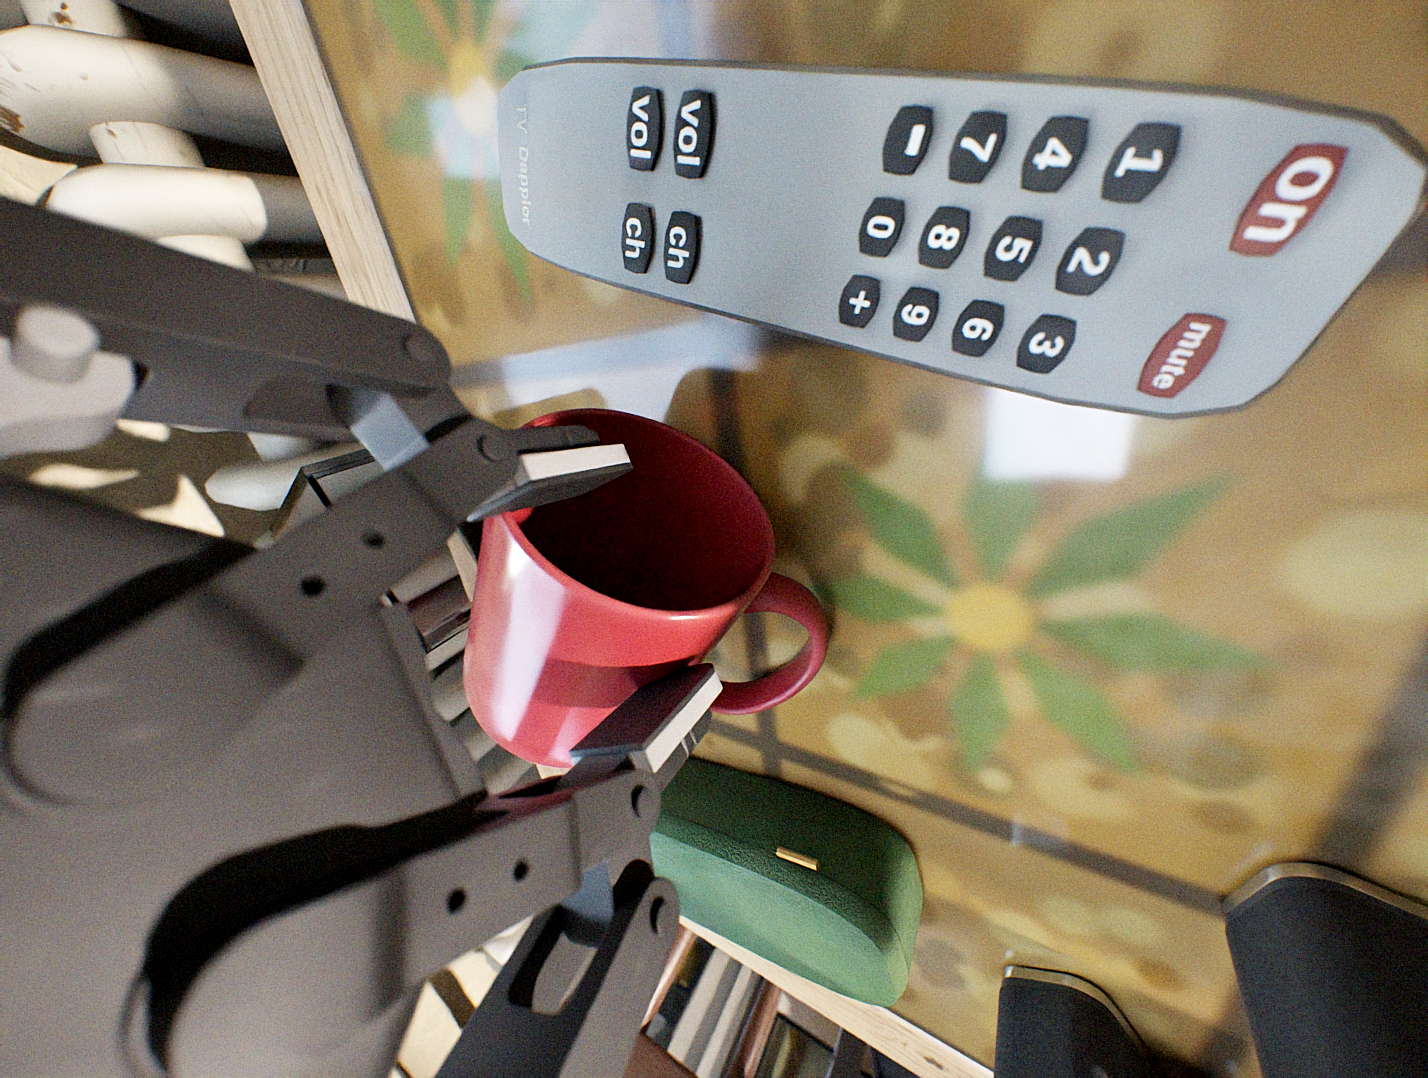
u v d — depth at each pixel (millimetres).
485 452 85
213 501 373
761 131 106
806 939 186
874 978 173
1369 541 96
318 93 196
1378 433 90
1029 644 140
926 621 154
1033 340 95
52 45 212
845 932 171
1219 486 104
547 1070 68
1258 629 111
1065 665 137
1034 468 121
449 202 185
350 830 57
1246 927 129
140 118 248
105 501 329
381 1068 53
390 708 64
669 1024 1757
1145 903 155
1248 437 99
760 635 194
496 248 182
